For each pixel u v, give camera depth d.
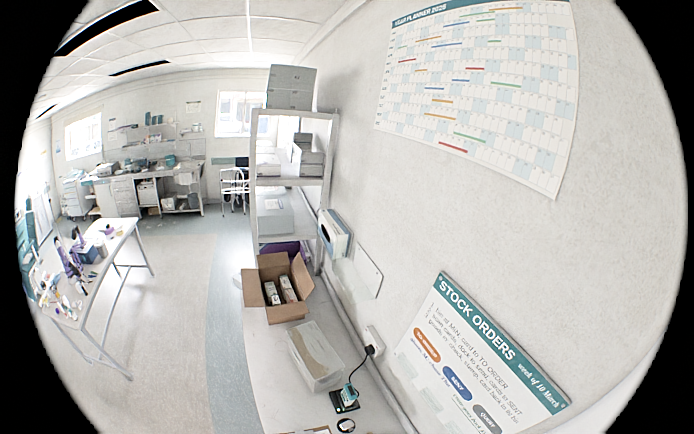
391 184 0.628
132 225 1.346
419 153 0.510
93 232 0.972
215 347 1.342
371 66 0.675
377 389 0.672
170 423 0.500
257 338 0.804
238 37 1.369
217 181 3.535
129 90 1.823
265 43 1.649
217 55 1.856
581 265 0.172
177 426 0.515
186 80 2.418
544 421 0.117
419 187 0.520
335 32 0.989
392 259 0.637
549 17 0.122
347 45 0.849
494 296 0.323
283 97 0.877
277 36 1.466
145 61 1.213
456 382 0.355
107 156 2.060
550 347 0.190
